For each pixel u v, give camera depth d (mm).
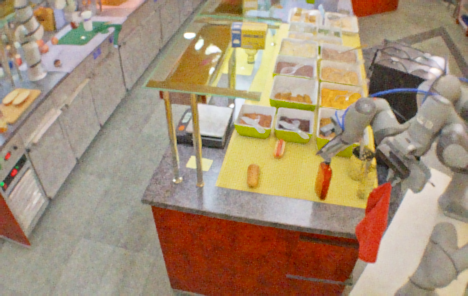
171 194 1734
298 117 2087
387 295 1369
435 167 3136
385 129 1233
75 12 2602
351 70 2421
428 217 1656
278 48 2809
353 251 1644
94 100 3197
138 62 3970
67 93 2783
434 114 954
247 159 1906
